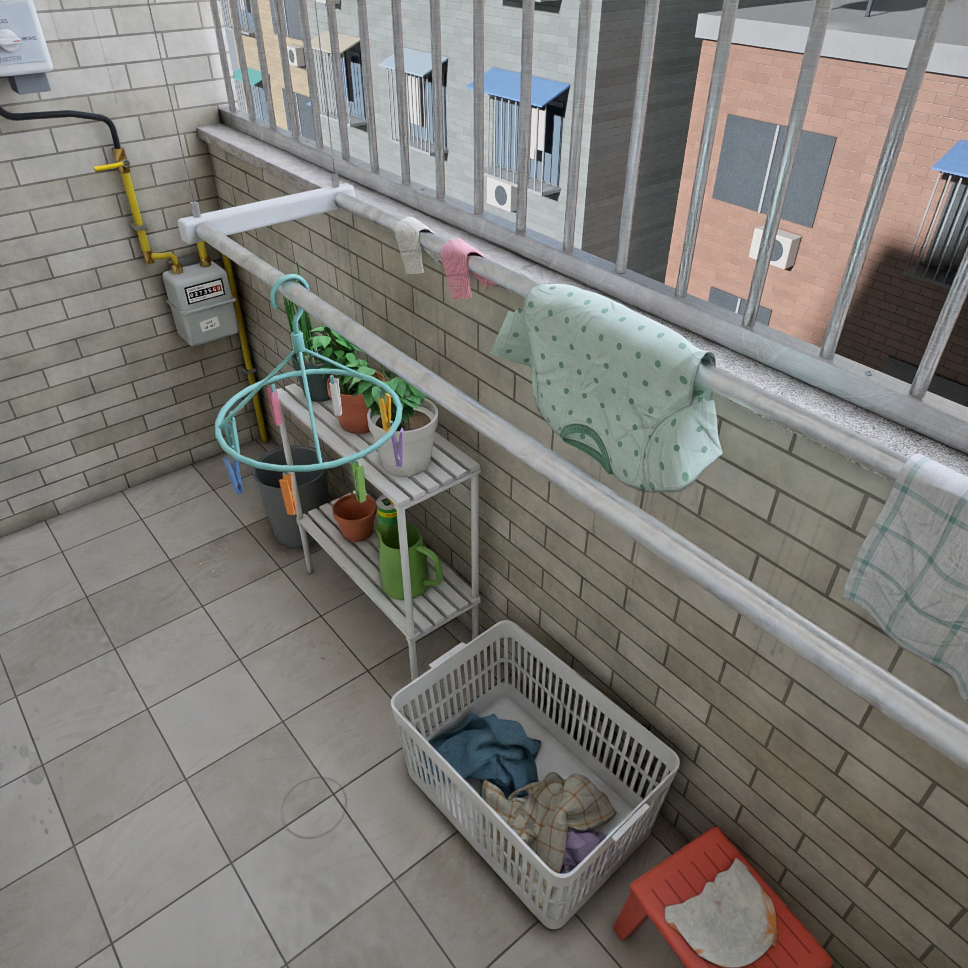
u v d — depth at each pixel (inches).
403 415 59.36
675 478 34.42
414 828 66.15
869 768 46.00
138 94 82.03
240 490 44.12
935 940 47.26
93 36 77.04
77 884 62.31
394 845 64.96
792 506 42.89
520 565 69.66
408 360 32.93
